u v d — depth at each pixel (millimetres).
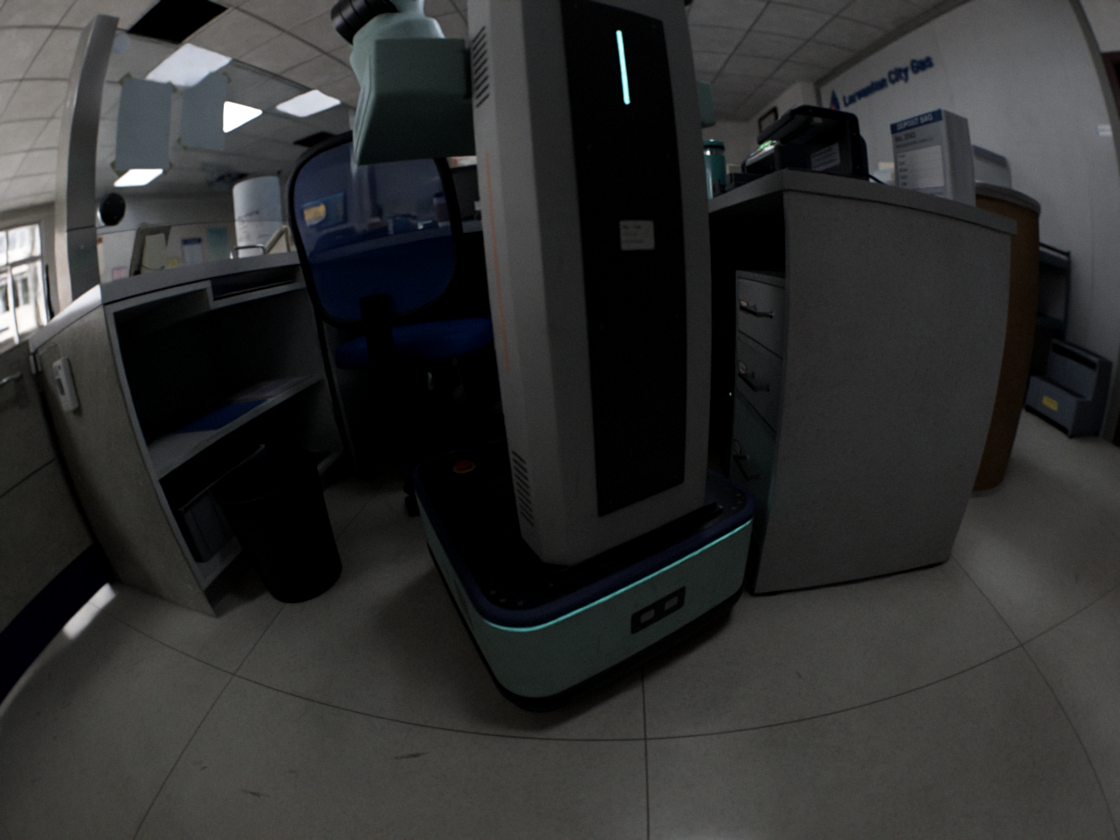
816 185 515
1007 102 1174
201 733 488
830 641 665
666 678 663
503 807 462
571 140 385
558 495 511
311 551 856
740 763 489
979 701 426
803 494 714
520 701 559
